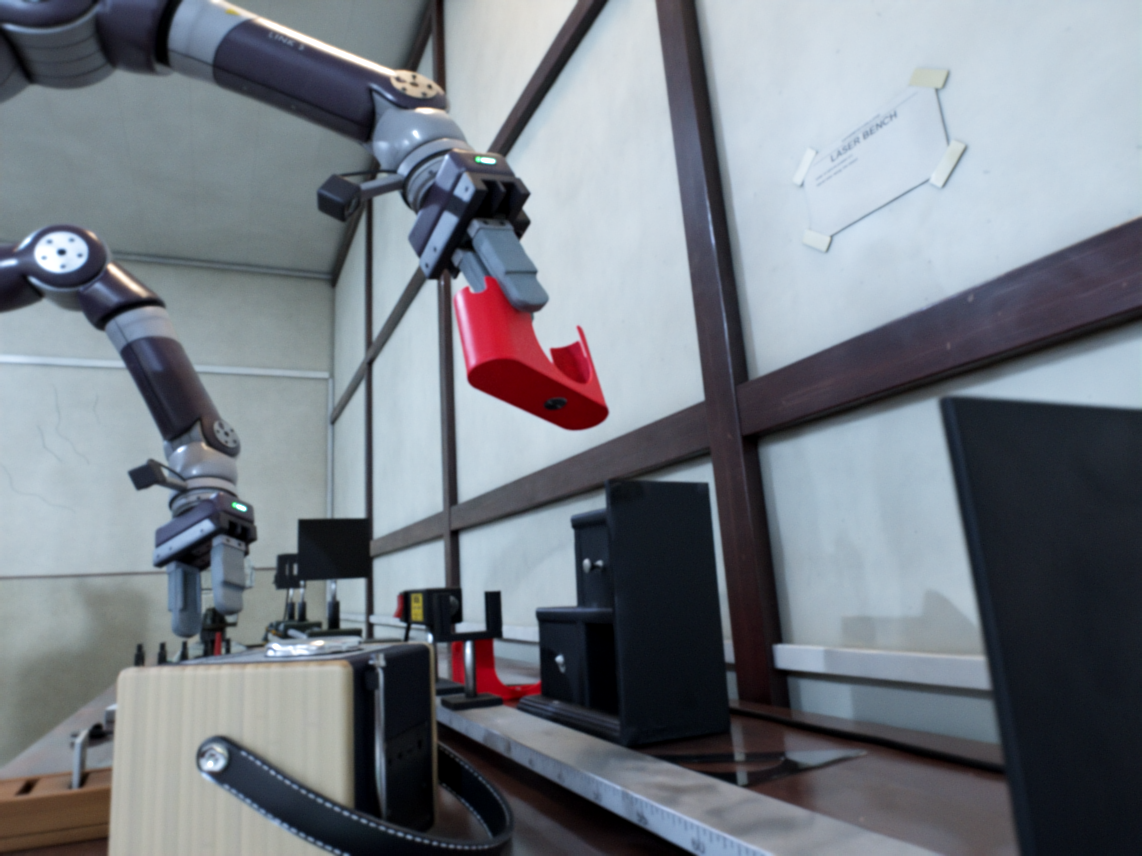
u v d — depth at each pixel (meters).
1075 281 0.511
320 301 4.425
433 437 2.193
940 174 0.639
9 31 0.513
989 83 0.600
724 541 0.863
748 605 0.819
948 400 0.147
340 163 3.325
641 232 1.120
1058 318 0.522
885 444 0.688
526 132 1.590
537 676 1.130
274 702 0.334
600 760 0.455
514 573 1.545
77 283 0.823
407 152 0.566
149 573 3.722
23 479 3.606
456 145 0.562
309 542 1.370
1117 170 0.507
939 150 0.641
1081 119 0.531
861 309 0.720
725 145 0.934
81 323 3.884
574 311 1.329
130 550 3.715
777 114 0.844
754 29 0.887
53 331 3.821
